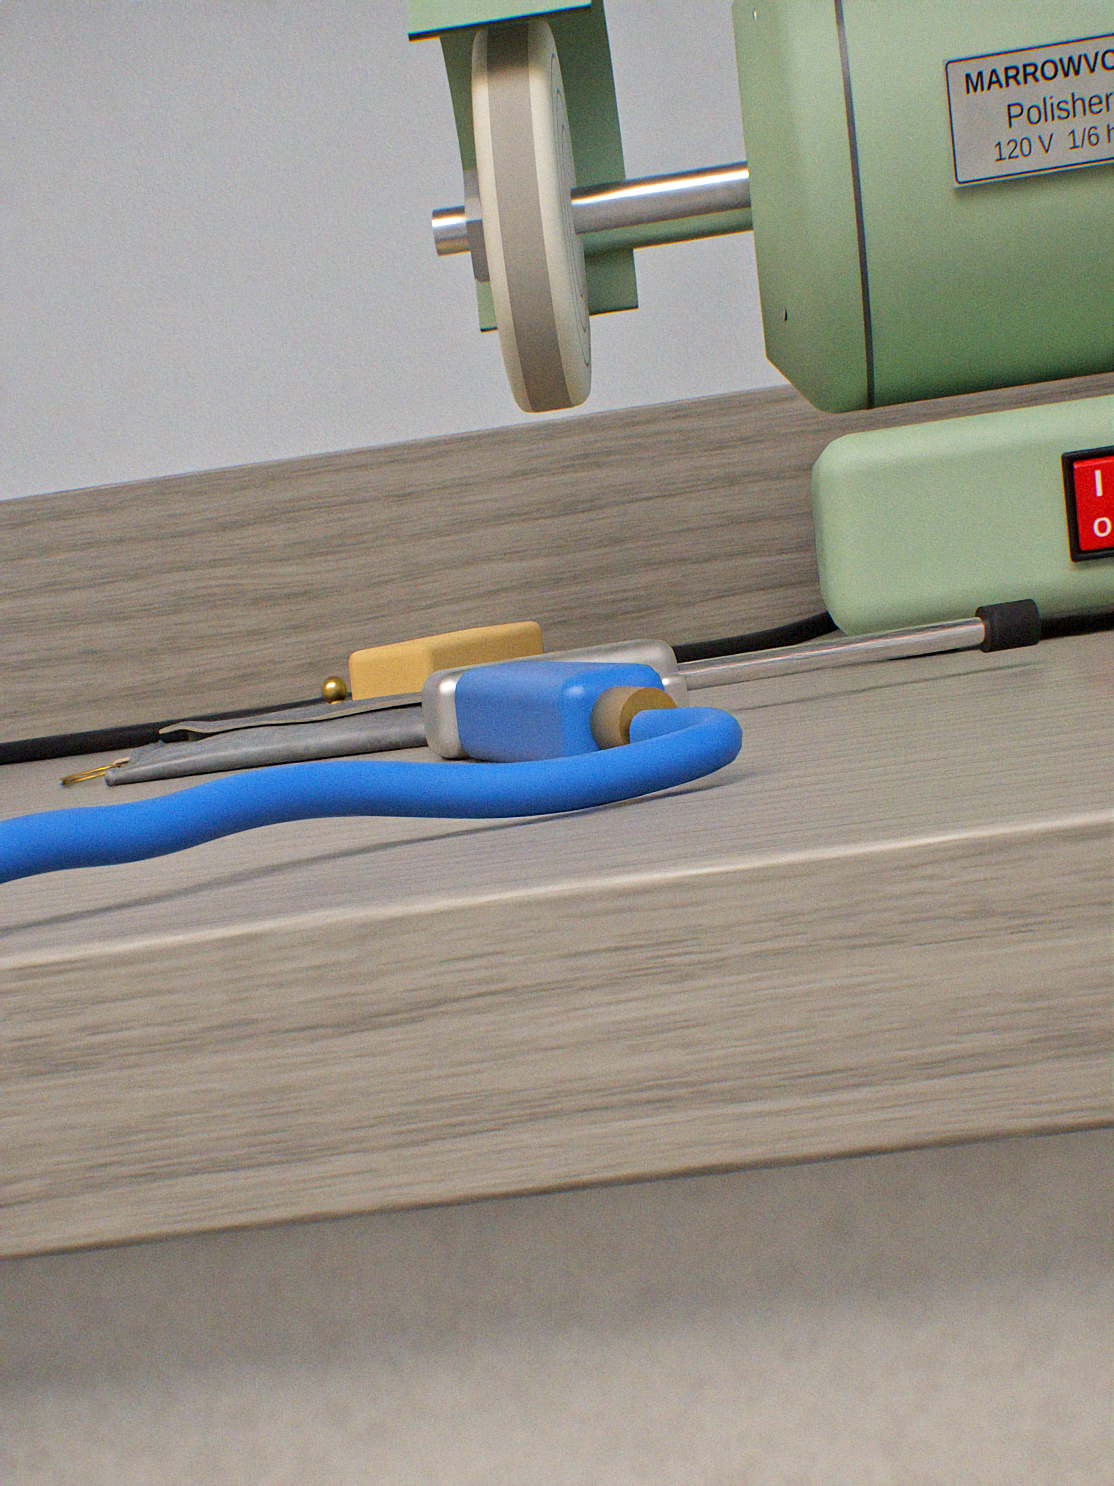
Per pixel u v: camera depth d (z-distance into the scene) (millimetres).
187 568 1011
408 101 1012
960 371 779
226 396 1025
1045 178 739
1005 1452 392
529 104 764
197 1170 376
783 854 368
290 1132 375
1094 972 364
